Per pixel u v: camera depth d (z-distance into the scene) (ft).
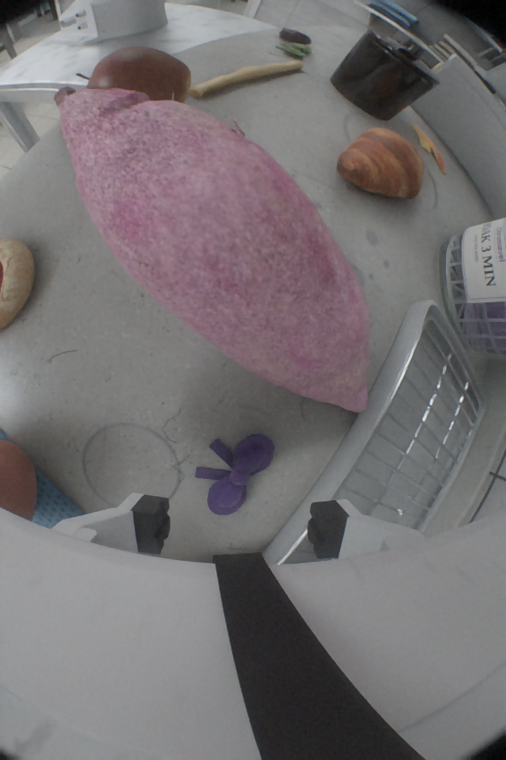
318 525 0.252
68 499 0.388
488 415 0.586
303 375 0.265
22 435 0.351
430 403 0.509
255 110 0.330
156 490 0.432
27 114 1.399
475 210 0.551
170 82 0.173
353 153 0.321
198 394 0.422
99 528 0.192
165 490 0.437
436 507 0.597
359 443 0.447
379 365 0.504
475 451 0.583
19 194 0.258
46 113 1.580
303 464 0.497
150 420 0.409
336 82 0.313
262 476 0.479
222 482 0.440
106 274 0.349
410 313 0.470
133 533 0.229
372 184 0.367
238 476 0.429
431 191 0.477
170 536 0.456
